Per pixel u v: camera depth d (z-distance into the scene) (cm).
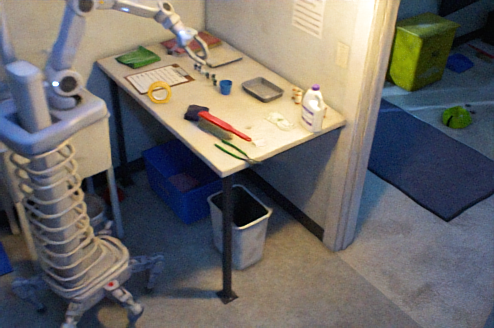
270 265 313.1
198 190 324.7
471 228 342.2
